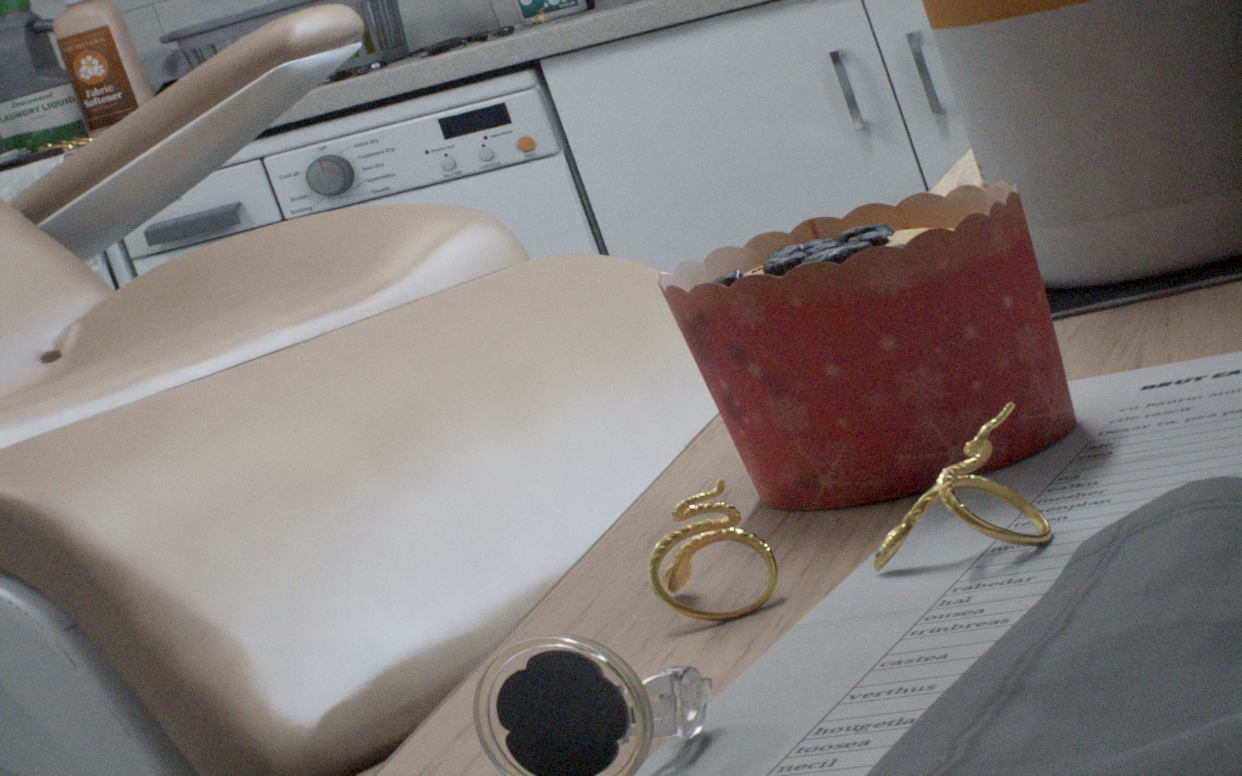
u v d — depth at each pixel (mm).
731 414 491
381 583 1436
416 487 1493
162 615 1384
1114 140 616
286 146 3398
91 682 1429
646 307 1673
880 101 3212
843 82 3183
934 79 3189
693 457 565
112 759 1441
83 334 2165
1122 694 330
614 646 427
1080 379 538
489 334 1623
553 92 3301
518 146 3321
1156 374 523
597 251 3351
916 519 423
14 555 1449
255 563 1418
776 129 3251
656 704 357
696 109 3266
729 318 476
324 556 1436
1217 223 619
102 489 1439
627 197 3318
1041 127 623
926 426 472
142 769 1420
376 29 3772
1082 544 399
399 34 3768
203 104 2140
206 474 1462
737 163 3274
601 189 3323
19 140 3873
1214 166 616
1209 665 329
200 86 2131
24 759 1541
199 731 1371
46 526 1419
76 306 2217
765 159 3264
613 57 3272
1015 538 412
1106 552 385
